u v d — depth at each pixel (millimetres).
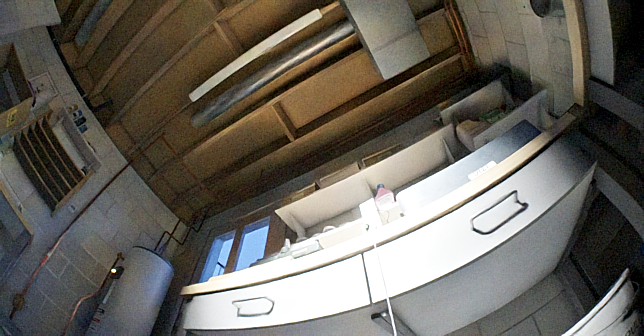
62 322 688
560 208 295
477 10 1292
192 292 613
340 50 1958
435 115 1775
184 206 2658
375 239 484
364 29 1480
